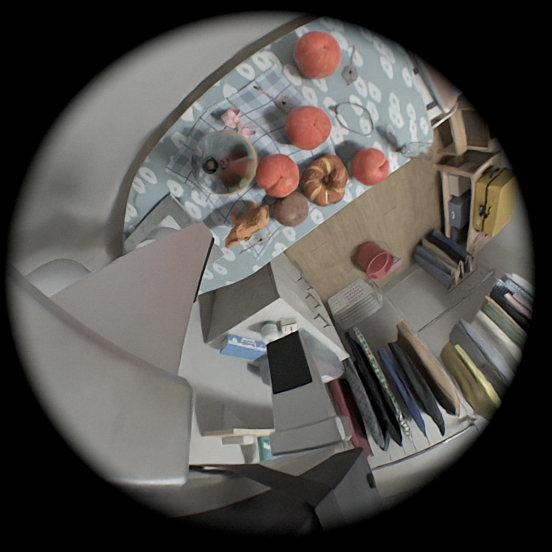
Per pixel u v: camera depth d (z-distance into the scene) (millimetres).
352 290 1724
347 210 1299
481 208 813
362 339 1282
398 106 247
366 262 1384
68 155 134
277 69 205
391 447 910
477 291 1109
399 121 268
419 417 674
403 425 700
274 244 433
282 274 917
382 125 276
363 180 305
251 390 811
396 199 1270
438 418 609
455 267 1127
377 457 917
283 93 235
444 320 1238
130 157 291
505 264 966
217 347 784
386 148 309
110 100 125
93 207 298
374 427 796
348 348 1784
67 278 125
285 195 305
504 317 594
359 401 979
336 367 835
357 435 918
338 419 57
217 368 740
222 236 401
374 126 275
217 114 246
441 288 1411
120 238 670
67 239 267
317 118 218
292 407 70
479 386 558
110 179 285
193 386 582
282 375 83
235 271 466
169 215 339
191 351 685
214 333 788
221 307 901
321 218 405
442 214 1400
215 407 590
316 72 183
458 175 939
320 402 66
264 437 535
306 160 320
